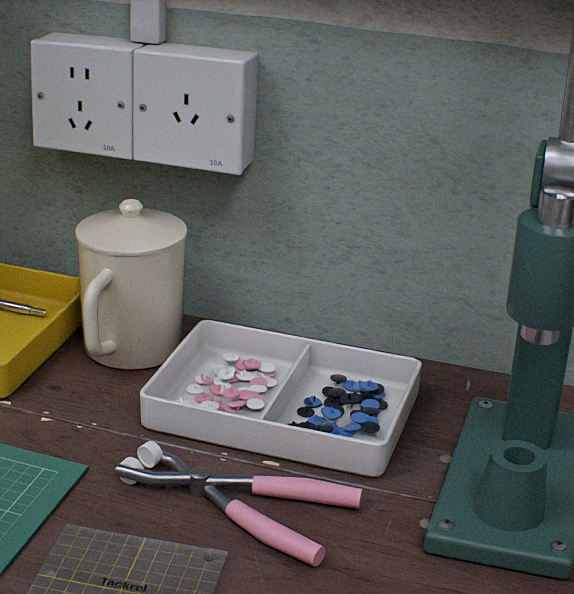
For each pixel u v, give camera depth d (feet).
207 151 2.732
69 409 2.613
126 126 2.769
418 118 2.663
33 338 2.707
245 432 2.466
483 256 2.757
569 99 1.997
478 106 2.607
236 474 2.419
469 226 2.736
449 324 2.859
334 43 2.647
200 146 2.732
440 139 2.668
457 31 2.548
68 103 2.790
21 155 3.030
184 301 3.064
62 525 2.225
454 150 2.669
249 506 2.319
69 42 2.733
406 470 2.458
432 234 2.773
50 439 2.497
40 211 3.085
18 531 2.182
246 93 2.676
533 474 2.151
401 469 2.461
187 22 2.733
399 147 2.707
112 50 2.696
